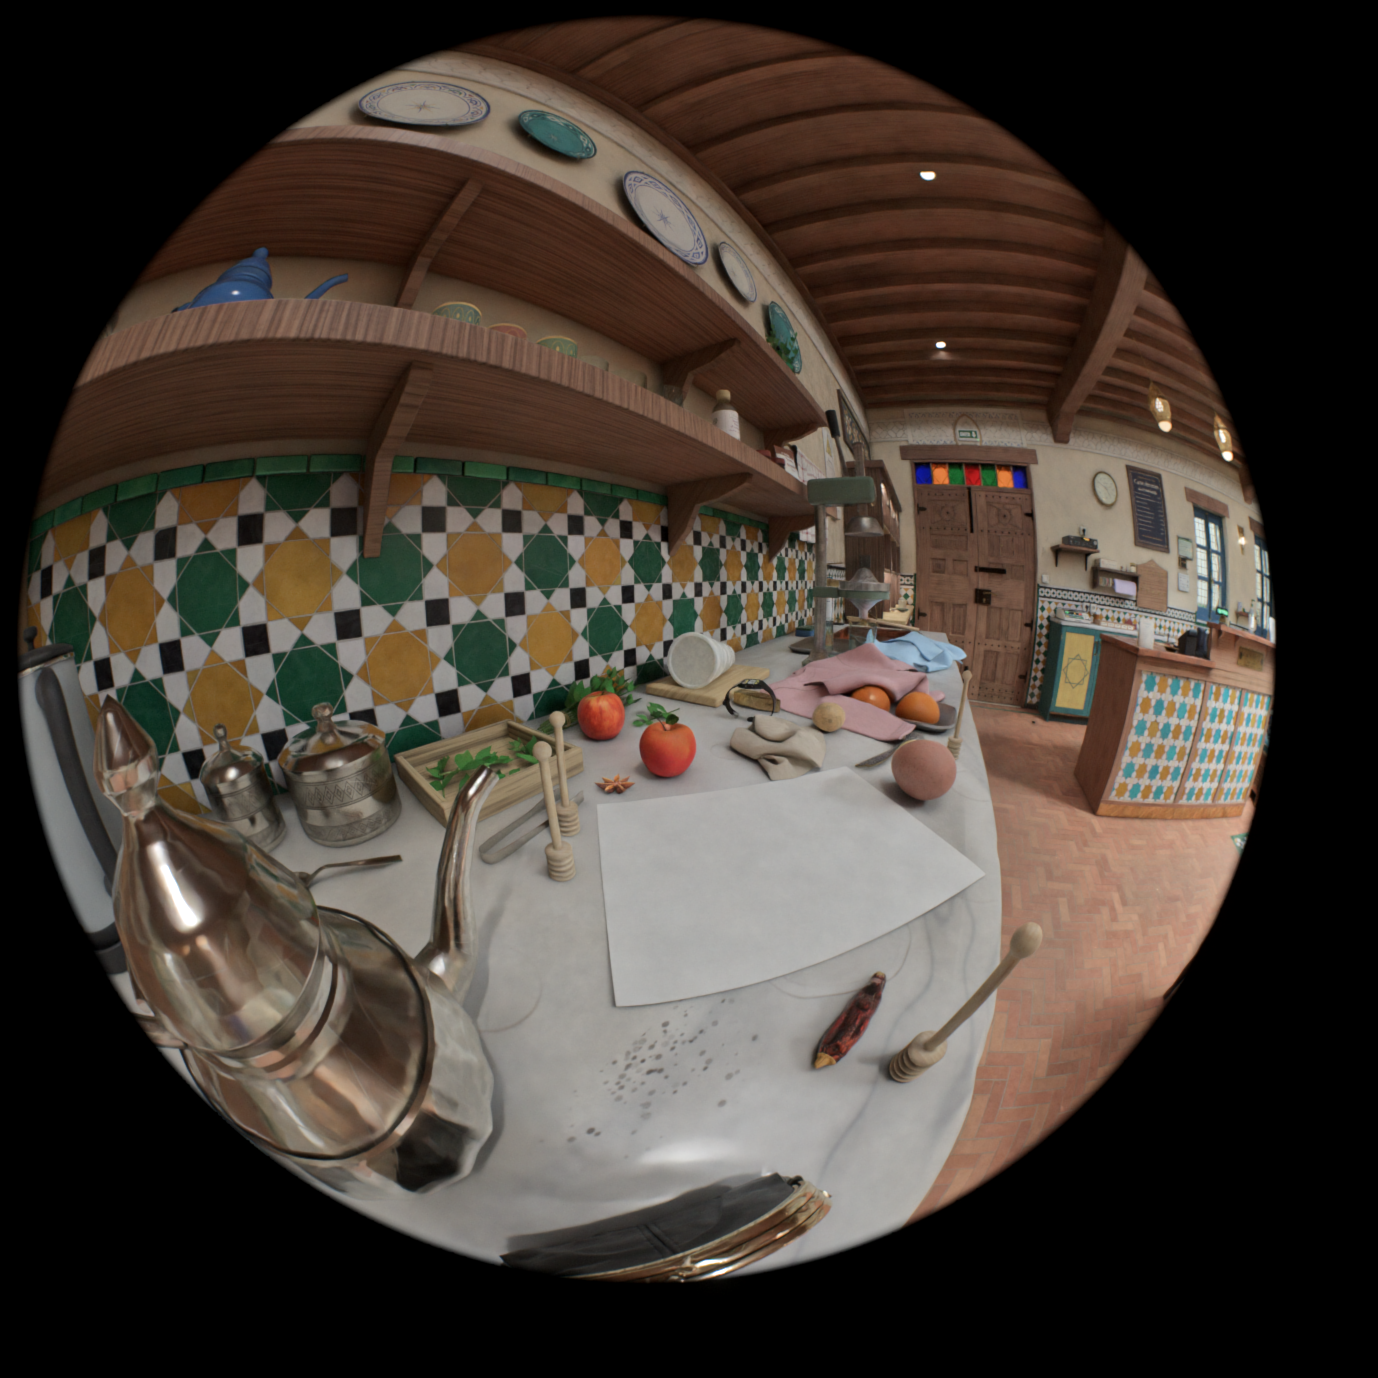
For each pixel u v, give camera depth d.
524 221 0.269
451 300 0.367
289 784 0.226
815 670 0.721
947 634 3.034
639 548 0.729
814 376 1.663
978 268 0.836
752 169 0.728
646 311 0.519
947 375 2.106
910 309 1.485
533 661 0.574
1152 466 0.941
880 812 0.296
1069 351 0.917
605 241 0.332
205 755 0.217
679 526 0.767
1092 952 0.324
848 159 0.490
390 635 0.405
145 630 0.151
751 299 1.010
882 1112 0.054
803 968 0.159
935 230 0.729
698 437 0.466
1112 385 0.879
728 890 0.233
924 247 0.866
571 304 0.483
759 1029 0.124
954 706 0.534
